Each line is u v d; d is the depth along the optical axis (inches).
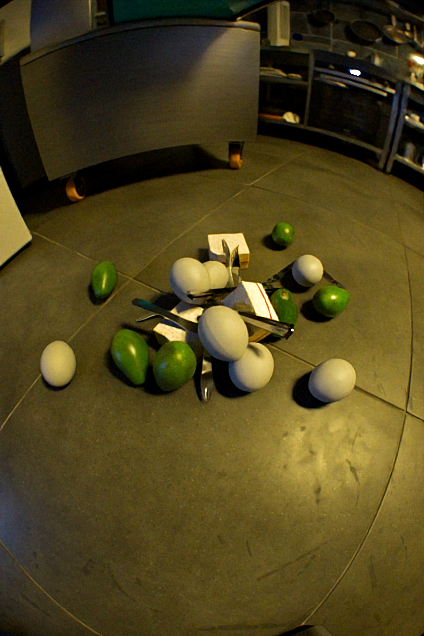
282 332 10.36
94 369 14.04
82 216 27.03
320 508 8.88
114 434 11.64
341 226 24.02
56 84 12.94
